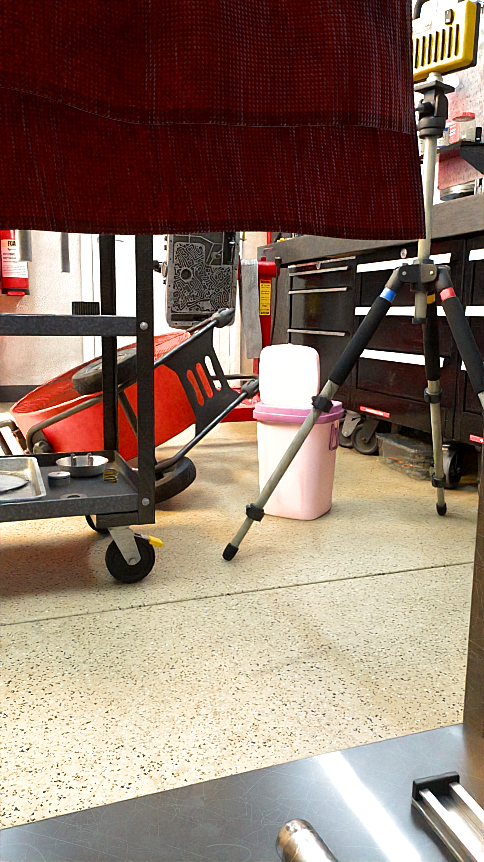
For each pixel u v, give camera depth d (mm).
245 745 867
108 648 1109
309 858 284
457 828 315
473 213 1895
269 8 363
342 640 1149
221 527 1742
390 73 386
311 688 1001
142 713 932
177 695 977
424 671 1055
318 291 2873
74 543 1606
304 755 850
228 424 3362
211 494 2058
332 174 421
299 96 370
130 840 317
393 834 323
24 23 322
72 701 959
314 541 1647
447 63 1316
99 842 315
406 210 431
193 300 2958
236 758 842
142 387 1271
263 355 1796
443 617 1244
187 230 396
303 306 3063
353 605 1288
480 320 1954
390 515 1872
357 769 368
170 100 352
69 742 868
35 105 359
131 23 347
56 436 2059
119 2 343
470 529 1762
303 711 943
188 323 2979
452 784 344
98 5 339
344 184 423
